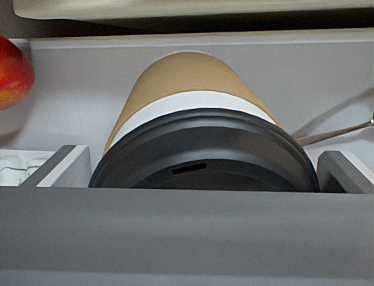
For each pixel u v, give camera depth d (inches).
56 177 4.35
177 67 6.46
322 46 15.45
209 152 4.24
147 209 2.74
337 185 4.61
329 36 15.27
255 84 16.43
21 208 2.73
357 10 16.19
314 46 15.53
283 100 16.19
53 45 18.90
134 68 17.90
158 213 2.70
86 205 2.77
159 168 4.26
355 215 2.70
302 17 18.60
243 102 5.34
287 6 13.46
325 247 2.40
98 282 2.17
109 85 18.40
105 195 2.89
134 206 2.77
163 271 2.20
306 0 12.54
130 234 2.49
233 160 4.26
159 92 5.51
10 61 17.50
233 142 4.37
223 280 2.17
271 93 16.29
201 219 2.64
